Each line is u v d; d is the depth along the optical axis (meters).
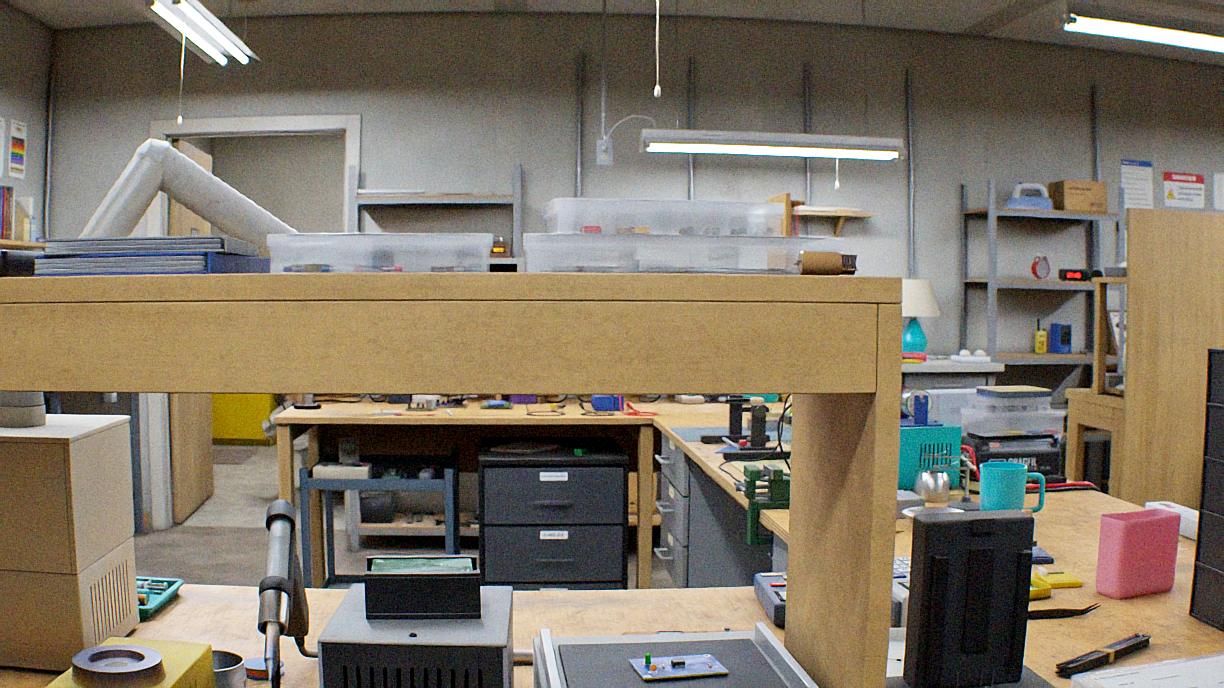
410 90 5.840
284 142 9.440
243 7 5.538
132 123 5.743
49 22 5.495
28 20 5.295
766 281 0.778
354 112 5.826
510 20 5.855
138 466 5.729
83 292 0.747
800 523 0.991
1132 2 4.981
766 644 1.008
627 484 3.527
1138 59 6.106
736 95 5.956
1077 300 6.148
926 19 5.737
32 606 1.034
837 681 0.862
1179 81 6.132
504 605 0.960
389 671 0.851
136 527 5.744
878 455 0.790
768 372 0.782
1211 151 6.169
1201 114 6.153
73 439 1.040
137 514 5.741
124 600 1.177
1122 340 5.766
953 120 6.044
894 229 6.051
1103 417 4.154
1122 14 4.045
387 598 0.907
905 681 0.967
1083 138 6.104
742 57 5.947
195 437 6.426
